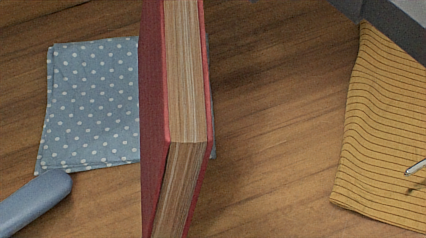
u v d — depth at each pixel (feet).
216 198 2.727
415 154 2.765
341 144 2.815
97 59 3.068
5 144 2.910
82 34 3.184
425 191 2.680
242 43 3.104
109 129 2.898
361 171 2.726
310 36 3.101
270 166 2.784
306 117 2.889
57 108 2.962
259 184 2.746
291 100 2.936
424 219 2.623
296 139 2.839
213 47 3.102
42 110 2.986
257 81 2.995
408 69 2.972
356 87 2.886
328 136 2.837
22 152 2.885
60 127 2.912
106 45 3.095
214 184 2.758
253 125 2.885
